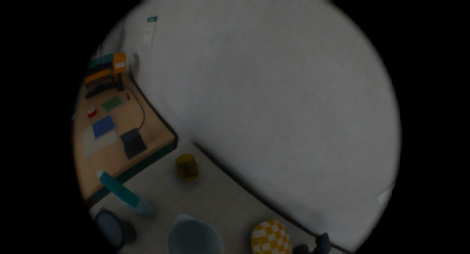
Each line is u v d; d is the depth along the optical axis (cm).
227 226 34.5
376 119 15.0
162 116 70.2
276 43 21.9
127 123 53.7
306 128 27.7
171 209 31.3
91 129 36.3
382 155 15.6
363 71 13.2
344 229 30.3
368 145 18.3
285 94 27.1
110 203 20.6
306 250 30.0
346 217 28.4
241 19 22.2
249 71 29.2
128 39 65.6
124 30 68.1
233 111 38.1
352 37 10.8
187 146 51.7
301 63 21.4
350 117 19.7
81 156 24.7
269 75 27.0
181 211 32.4
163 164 40.9
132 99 67.5
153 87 62.8
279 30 19.8
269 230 30.9
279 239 28.5
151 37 43.3
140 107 66.3
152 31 40.7
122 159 40.3
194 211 34.2
